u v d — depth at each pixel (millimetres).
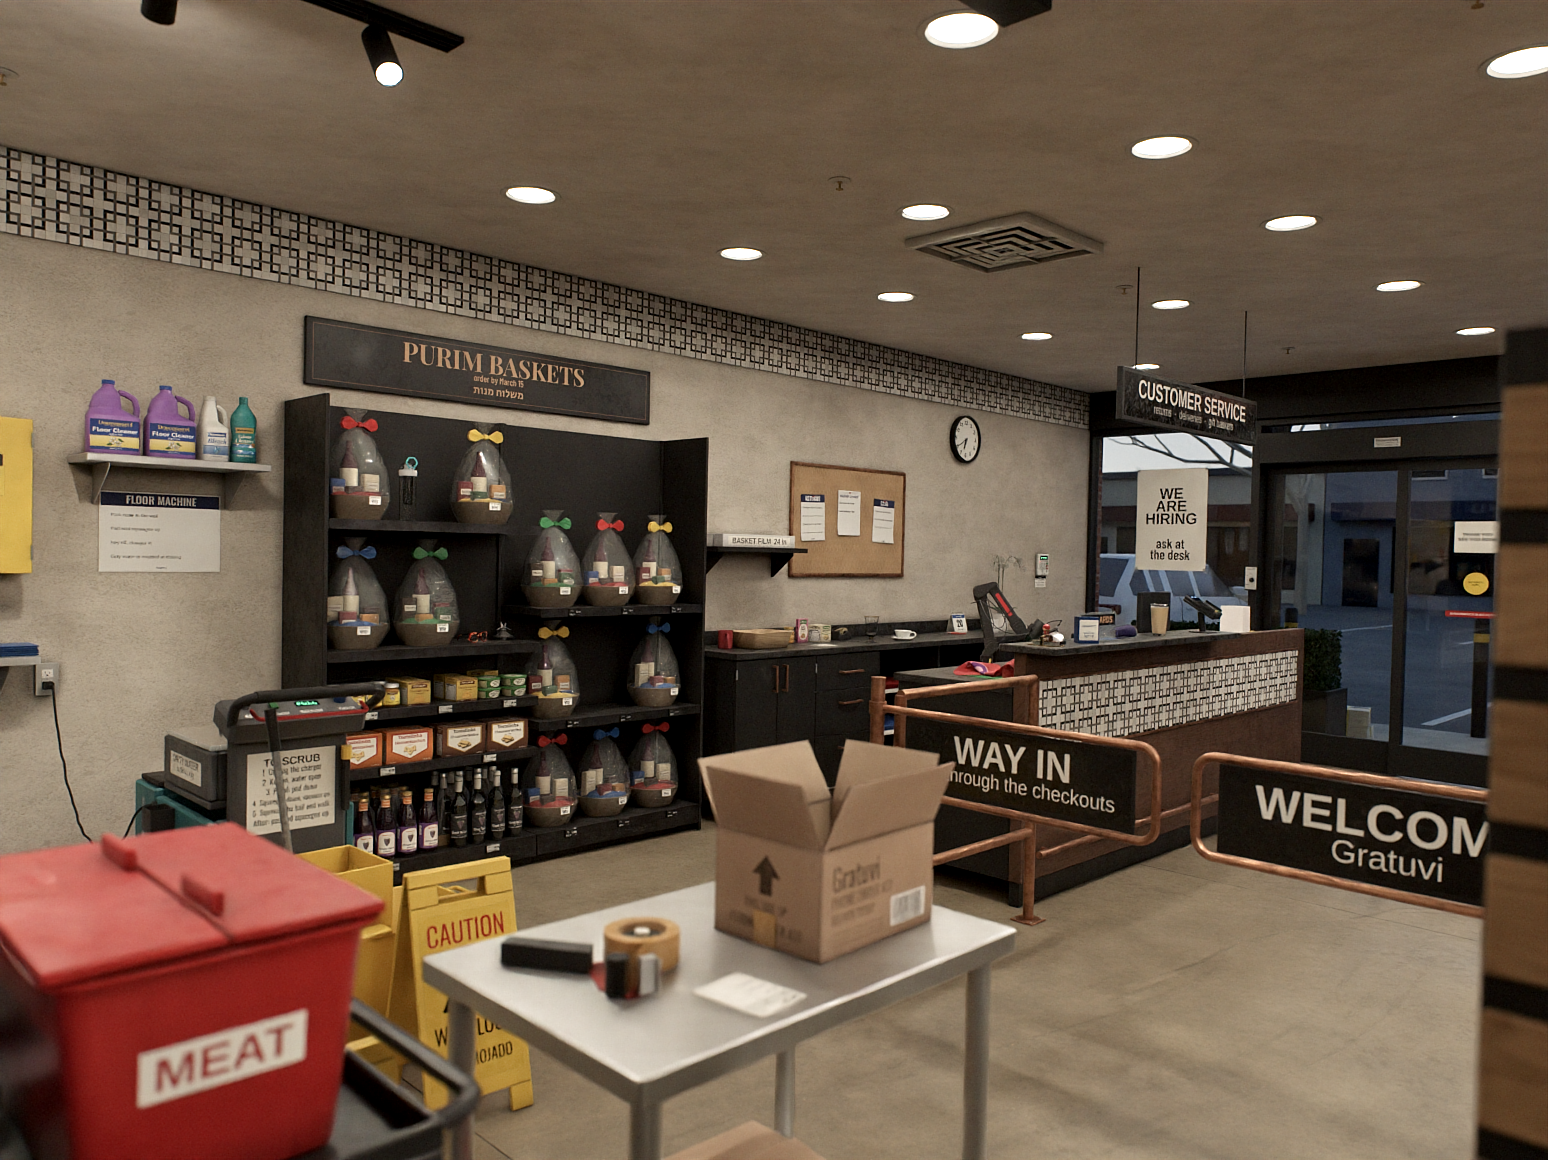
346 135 3685
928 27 2855
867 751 2039
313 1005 1128
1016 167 3851
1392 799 2597
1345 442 7665
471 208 4455
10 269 3893
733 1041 1429
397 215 4572
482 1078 2783
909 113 3400
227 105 3453
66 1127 1000
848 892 1744
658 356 5931
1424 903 2542
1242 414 5952
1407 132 3464
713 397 6214
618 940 1640
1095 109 3339
